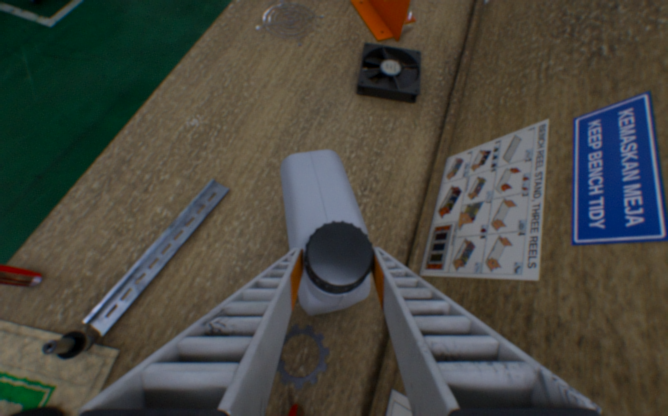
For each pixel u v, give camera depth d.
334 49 0.596
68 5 1.741
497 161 0.378
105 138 1.387
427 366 0.070
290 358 0.364
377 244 0.432
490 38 0.552
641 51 0.292
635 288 0.207
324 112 0.527
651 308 0.196
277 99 0.532
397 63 0.555
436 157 0.472
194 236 0.419
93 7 1.749
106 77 1.538
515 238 0.303
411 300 0.114
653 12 0.303
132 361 0.352
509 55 0.474
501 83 0.454
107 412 0.057
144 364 0.071
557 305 0.242
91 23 1.693
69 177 1.294
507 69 0.460
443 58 0.606
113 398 0.062
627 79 0.290
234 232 0.425
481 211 0.358
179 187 0.448
